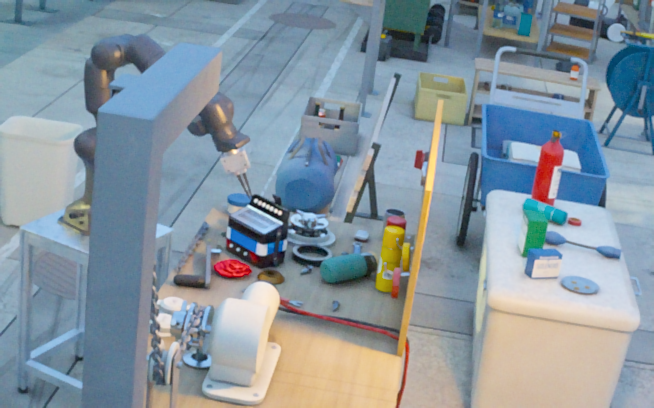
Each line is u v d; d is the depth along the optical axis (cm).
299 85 901.7
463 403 470.7
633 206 734.5
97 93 395.8
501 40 1172.2
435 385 482.1
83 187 640.4
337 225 412.5
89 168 402.8
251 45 1006.7
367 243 400.4
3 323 481.4
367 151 512.7
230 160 383.8
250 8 1155.9
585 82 690.0
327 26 1119.9
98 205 160.9
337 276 362.0
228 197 406.9
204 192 657.8
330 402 296.6
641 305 587.3
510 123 676.1
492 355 438.0
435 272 593.9
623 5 1408.5
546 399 441.8
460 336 528.4
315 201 517.0
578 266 462.1
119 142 157.4
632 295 442.7
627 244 668.2
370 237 405.9
